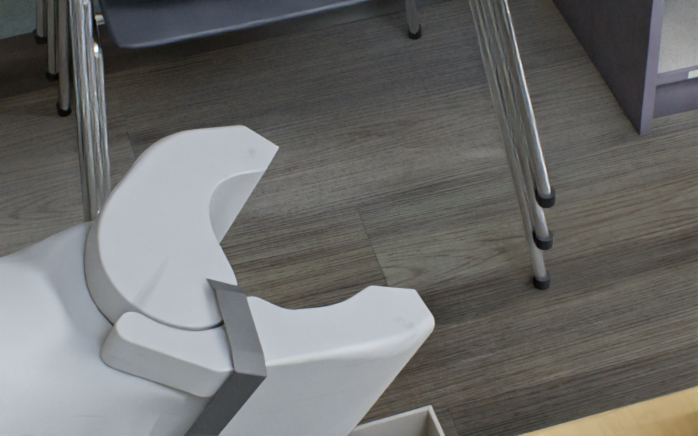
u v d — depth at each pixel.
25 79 2.125
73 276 0.393
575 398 1.663
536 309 1.765
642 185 1.909
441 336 1.744
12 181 1.994
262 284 1.824
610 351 1.709
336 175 1.960
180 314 0.386
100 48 1.487
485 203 1.903
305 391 0.415
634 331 1.729
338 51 2.155
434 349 1.730
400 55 2.139
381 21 2.202
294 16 1.494
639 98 1.945
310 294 1.806
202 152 0.446
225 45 2.177
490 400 1.669
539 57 2.117
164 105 2.090
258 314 0.402
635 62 1.928
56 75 2.031
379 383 0.449
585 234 1.851
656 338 1.719
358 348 0.415
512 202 1.902
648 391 1.662
